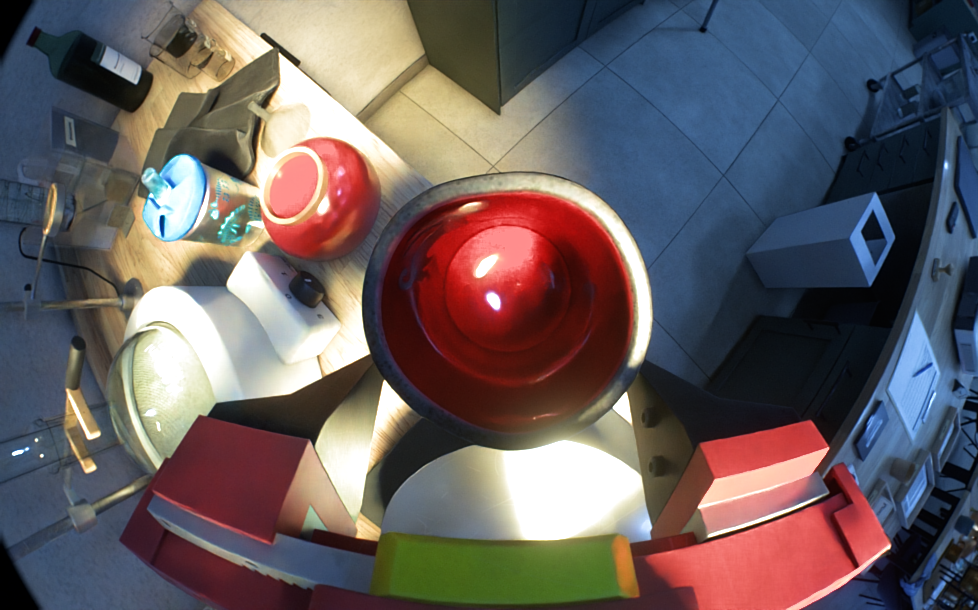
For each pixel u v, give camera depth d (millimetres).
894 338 519
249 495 55
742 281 1260
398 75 1165
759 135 1249
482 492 252
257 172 350
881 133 962
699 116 1246
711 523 63
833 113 1248
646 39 1238
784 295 1263
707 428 80
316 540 63
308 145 285
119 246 349
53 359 231
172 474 52
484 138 1244
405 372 115
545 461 253
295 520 58
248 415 77
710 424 81
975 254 503
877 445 507
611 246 111
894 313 1099
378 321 111
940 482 1316
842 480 63
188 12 343
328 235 299
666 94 1244
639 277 110
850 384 610
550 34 962
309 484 68
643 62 1240
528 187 107
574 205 109
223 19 342
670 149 1249
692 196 1253
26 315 136
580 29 1056
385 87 1167
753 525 62
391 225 108
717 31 1238
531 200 113
